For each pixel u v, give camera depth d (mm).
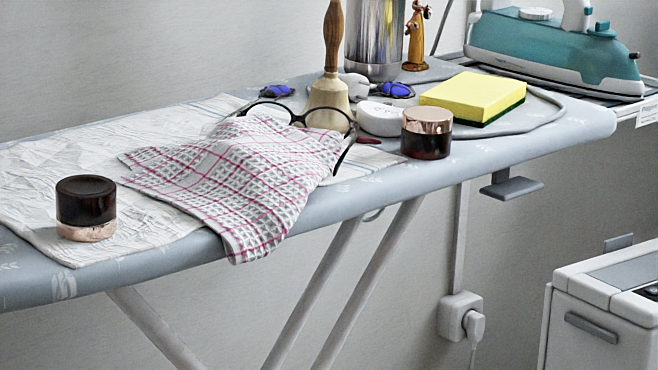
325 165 1692
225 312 2322
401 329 2646
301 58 2281
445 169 1763
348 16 2049
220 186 1625
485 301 2801
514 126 1914
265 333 2400
